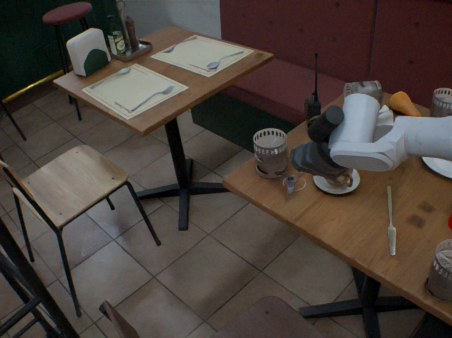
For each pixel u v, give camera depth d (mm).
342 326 1614
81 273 1945
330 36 2082
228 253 1962
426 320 1383
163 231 2106
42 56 3235
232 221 2113
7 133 3007
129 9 3467
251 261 1912
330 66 2171
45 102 3303
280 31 2300
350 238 999
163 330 1682
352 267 1799
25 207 2345
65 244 2097
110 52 1956
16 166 2667
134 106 1573
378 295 1698
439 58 1717
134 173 2479
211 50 1885
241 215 2138
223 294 1792
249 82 2228
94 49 1811
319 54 2185
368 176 1157
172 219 2164
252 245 1983
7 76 3090
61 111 3152
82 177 1761
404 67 1864
